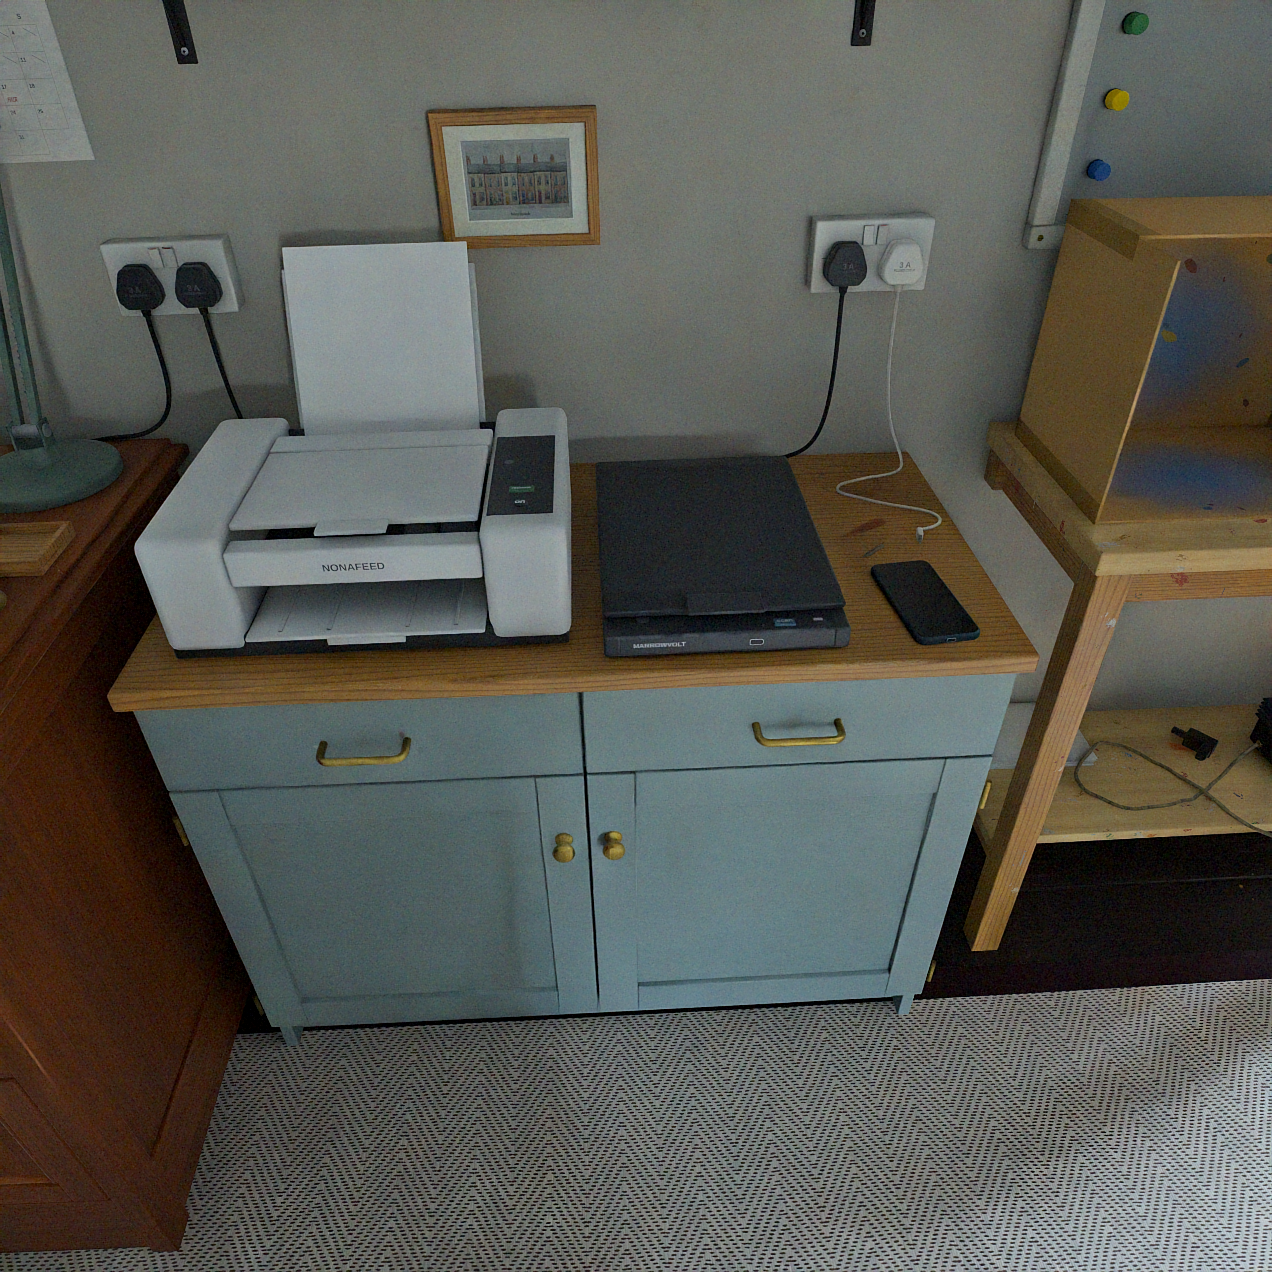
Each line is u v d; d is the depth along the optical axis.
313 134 1.088
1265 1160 1.249
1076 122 1.097
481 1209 1.221
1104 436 1.077
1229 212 1.065
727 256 1.192
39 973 0.937
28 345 1.097
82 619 1.036
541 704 1.001
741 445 1.349
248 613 0.982
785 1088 1.343
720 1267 1.163
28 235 1.137
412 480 0.998
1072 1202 1.214
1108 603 1.113
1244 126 1.111
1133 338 1.010
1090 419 1.105
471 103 1.077
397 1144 1.290
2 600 0.936
